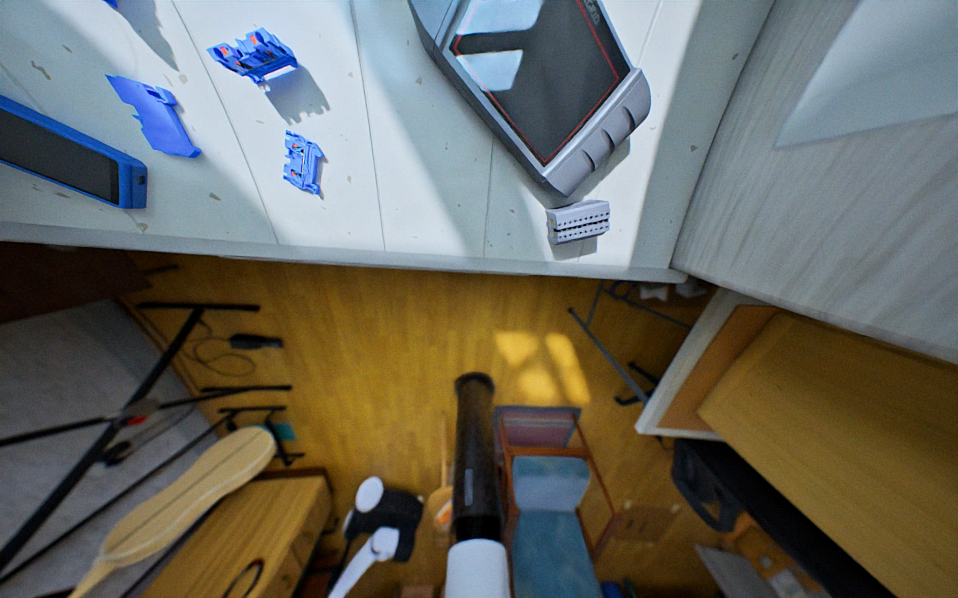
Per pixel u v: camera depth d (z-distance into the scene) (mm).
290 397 1591
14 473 1118
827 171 195
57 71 233
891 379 416
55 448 1176
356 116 242
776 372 520
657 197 287
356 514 1900
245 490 1824
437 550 2758
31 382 1104
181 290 1216
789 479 511
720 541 2662
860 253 185
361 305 1288
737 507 918
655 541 2718
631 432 1884
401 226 293
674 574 3081
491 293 1278
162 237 293
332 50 221
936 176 164
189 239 295
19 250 823
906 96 102
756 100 231
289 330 1347
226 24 216
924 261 168
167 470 1511
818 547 797
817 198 200
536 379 1592
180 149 249
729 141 251
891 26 106
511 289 1270
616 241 310
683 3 218
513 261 319
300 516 1697
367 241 300
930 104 99
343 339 1389
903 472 415
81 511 1274
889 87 105
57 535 1238
